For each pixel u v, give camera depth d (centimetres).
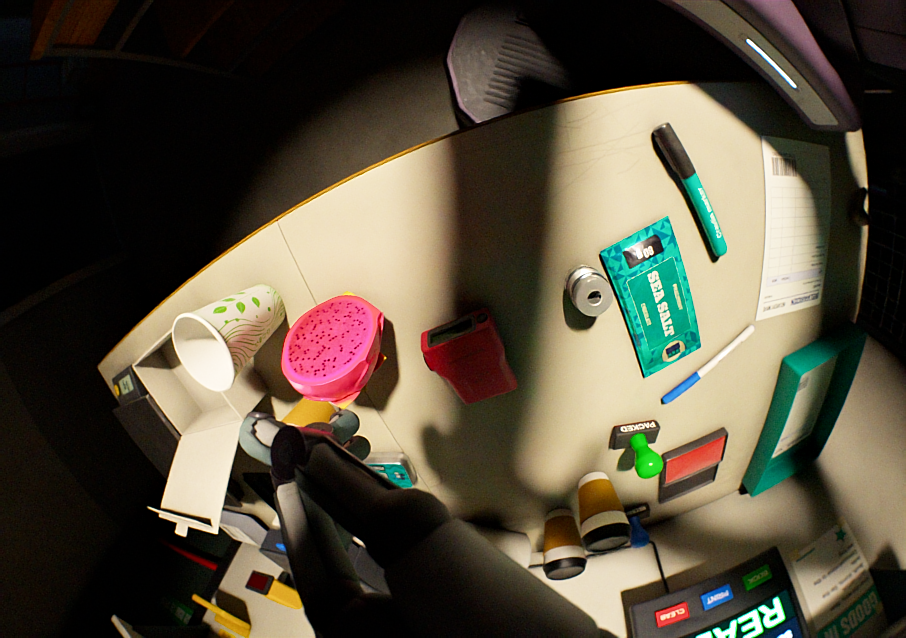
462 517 45.9
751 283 24.0
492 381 29.4
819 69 6.2
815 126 11.7
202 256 129.8
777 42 7.5
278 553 37.4
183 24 42.6
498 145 22.8
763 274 23.1
